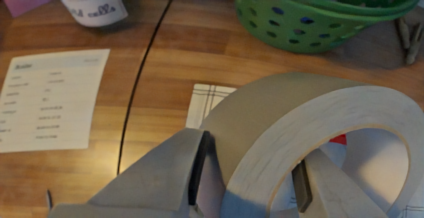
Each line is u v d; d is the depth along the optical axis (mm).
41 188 160
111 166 191
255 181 73
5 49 103
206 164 80
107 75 171
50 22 120
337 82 75
